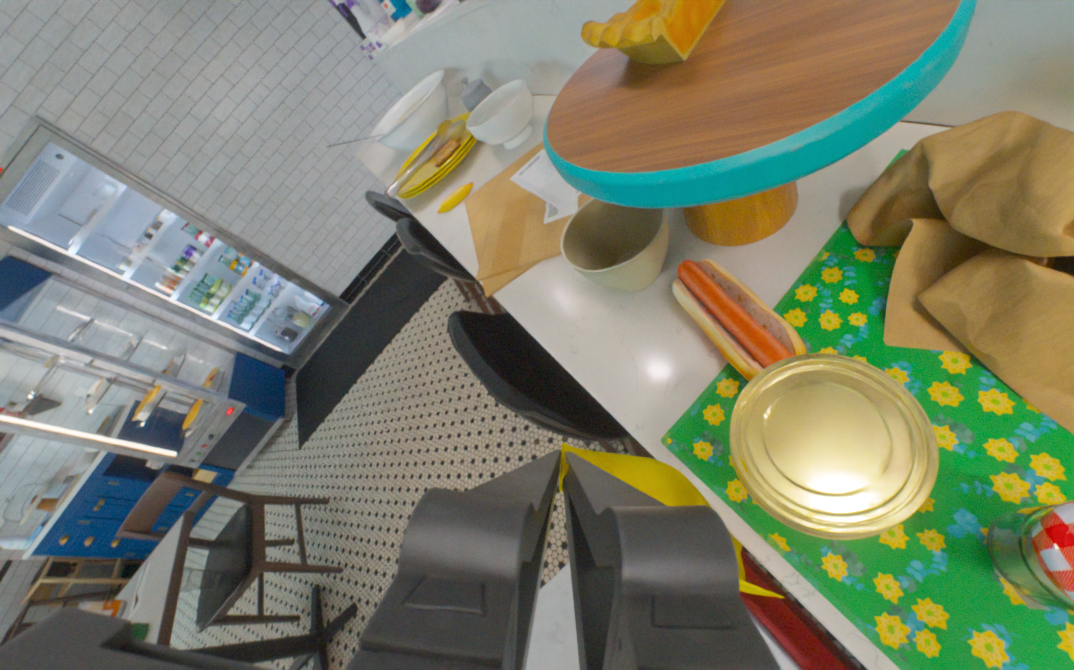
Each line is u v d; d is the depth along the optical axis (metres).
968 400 0.180
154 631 0.865
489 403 1.625
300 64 2.050
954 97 0.240
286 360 2.923
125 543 2.414
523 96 0.579
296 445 2.398
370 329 2.586
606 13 0.431
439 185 0.766
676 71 0.222
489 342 0.632
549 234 0.455
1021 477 0.154
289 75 2.048
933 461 0.106
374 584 1.454
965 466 0.168
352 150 2.465
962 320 0.186
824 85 0.151
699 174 0.170
